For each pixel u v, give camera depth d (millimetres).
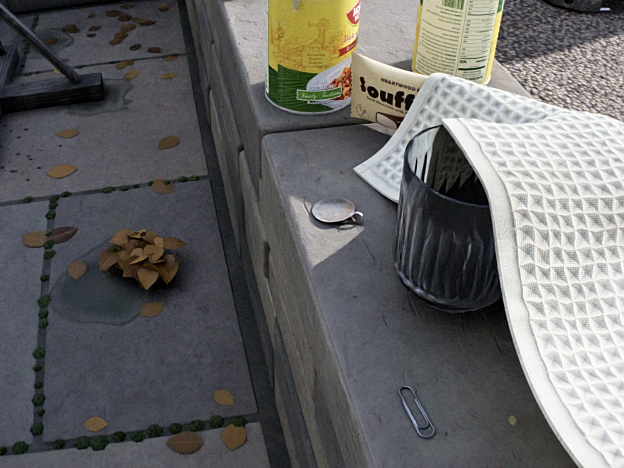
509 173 318
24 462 870
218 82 1144
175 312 1103
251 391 989
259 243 840
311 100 527
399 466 303
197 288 1147
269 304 858
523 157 331
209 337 1066
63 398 959
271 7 491
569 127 359
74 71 1590
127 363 1017
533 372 265
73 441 905
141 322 1083
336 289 390
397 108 493
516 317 282
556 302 292
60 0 2081
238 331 1078
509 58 1666
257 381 1006
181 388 987
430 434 317
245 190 922
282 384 796
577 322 289
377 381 341
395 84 481
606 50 1757
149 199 1329
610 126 362
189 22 2003
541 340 278
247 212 934
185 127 1536
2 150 1453
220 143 1298
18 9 2059
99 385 982
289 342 717
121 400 964
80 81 1607
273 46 510
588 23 1903
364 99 510
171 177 1387
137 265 1131
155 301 1120
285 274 675
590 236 310
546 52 1712
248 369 1021
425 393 335
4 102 1556
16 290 1125
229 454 905
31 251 1202
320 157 491
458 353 356
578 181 323
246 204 933
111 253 1150
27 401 950
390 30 670
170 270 1136
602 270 306
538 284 293
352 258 411
